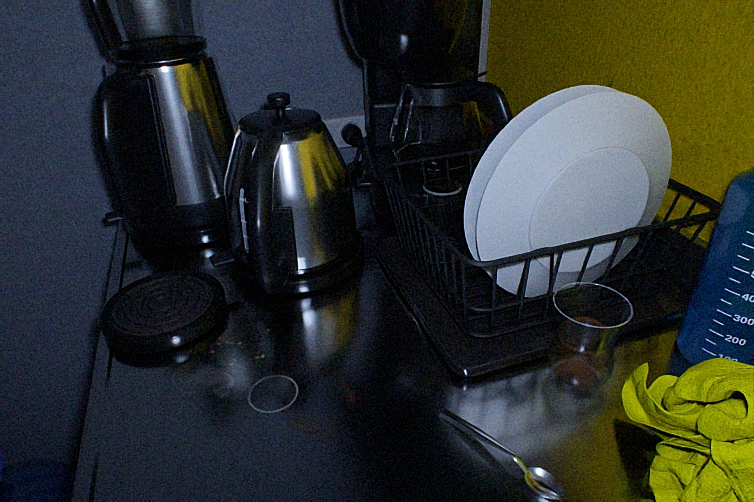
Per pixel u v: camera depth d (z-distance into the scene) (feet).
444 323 1.780
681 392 1.161
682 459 1.223
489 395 1.518
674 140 2.006
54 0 2.438
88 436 1.437
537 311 1.817
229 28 2.727
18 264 2.965
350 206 2.007
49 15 2.459
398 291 1.968
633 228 1.533
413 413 1.472
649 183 1.601
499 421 1.437
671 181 1.803
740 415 1.066
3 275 2.968
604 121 1.459
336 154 1.927
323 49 2.927
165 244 2.278
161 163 2.106
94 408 1.523
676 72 1.939
